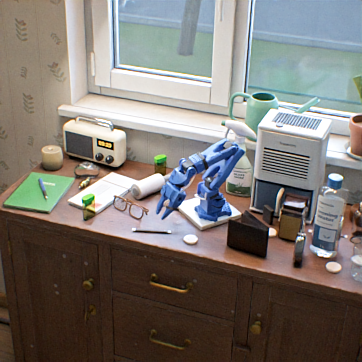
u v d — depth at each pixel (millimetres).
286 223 1820
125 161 2242
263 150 1856
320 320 1762
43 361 2256
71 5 2117
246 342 1885
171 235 1854
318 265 1749
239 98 2156
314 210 1933
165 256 1837
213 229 1887
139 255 1869
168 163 2226
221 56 2085
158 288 1904
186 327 1938
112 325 2042
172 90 2203
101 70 2261
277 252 1796
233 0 1987
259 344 1870
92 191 2031
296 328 1798
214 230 1883
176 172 1809
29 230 1975
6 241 2030
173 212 1962
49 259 2005
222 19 1983
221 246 1813
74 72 2225
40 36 2166
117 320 2025
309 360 1836
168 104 2258
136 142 2231
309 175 1838
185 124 2138
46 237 1964
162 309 1937
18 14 2155
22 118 2352
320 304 1731
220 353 1940
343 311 1716
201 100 2183
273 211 1893
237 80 2128
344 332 1747
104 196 2007
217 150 1828
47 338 2183
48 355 2223
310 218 1914
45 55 2194
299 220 1798
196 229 1885
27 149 2412
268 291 1770
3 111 2367
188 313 1908
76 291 2034
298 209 1796
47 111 2299
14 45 2218
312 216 1921
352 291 1659
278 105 2005
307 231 1893
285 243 1836
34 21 2147
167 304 1921
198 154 1803
